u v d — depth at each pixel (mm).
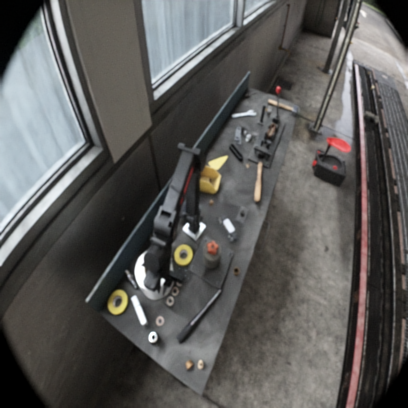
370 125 3312
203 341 813
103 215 918
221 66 1592
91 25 574
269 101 1751
